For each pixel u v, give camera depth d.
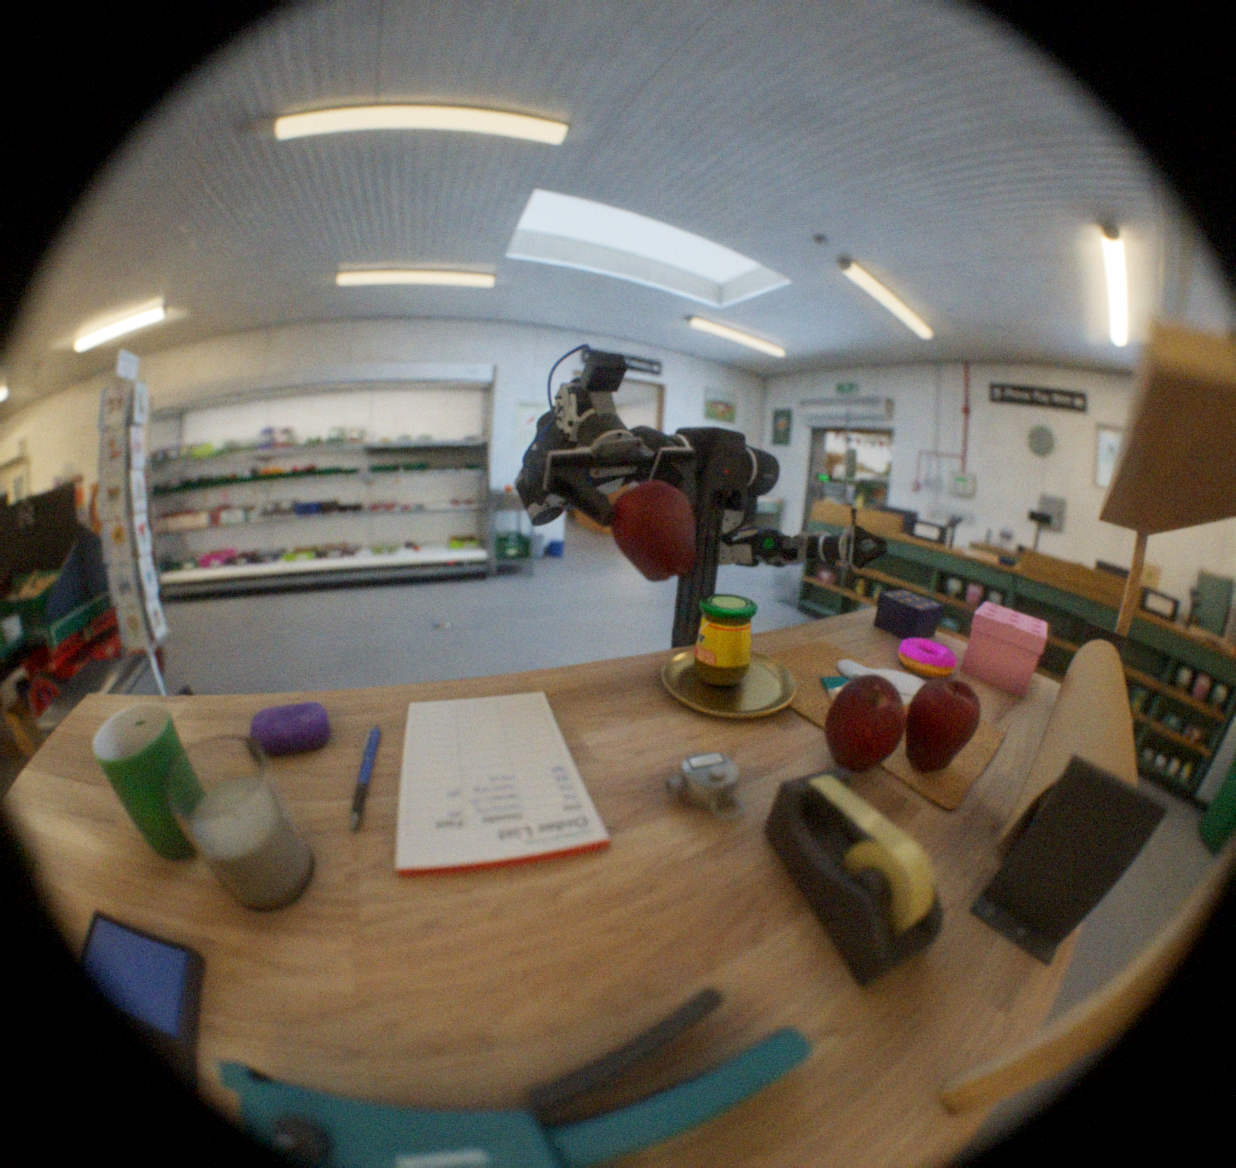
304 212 1.298
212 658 1.724
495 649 2.518
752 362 5.422
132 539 0.870
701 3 0.352
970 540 3.490
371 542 3.862
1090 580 1.318
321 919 0.140
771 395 6.068
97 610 0.700
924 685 0.316
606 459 0.415
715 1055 0.103
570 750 0.354
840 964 0.146
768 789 0.311
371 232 1.820
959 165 0.772
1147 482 0.100
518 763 0.316
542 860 0.231
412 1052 0.083
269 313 2.539
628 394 9.197
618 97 0.936
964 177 0.831
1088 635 0.378
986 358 2.826
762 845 0.251
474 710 0.383
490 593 3.584
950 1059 0.056
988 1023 0.065
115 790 0.083
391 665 2.142
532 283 3.167
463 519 4.289
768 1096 0.074
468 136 1.112
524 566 4.597
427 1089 0.065
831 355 4.385
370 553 3.600
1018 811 0.188
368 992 0.108
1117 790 0.090
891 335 3.225
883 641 0.645
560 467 0.372
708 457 0.740
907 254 1.759
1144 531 0.258
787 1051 0.085
